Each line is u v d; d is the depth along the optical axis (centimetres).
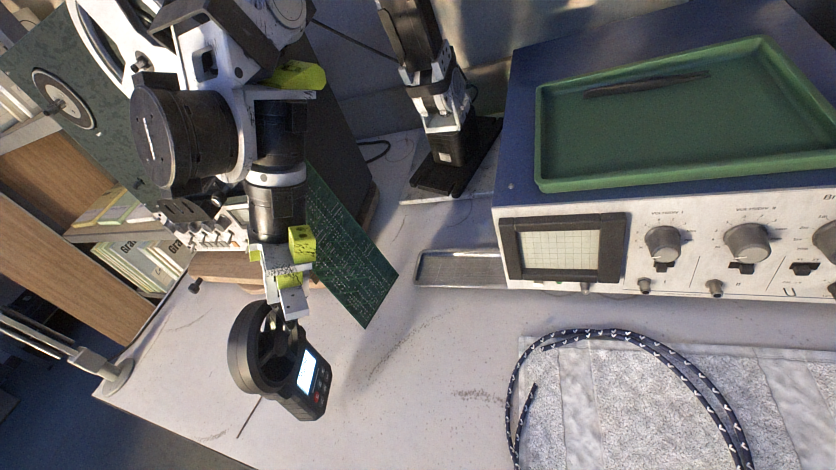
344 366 49.5
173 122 21.5
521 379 38.8
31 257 130.3
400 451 39.4
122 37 37.9
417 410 41.6
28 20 90.7
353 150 62.0
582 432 33.7
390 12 48.2
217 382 57.2
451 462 36.8
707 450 29.5
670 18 45.8
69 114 54.5
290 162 30.5
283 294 29.2
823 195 25.4
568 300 42.9
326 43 78.4
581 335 38.8
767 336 33.1
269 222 31.4
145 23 37.2
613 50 46.3
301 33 29.6
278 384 34.4
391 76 79.0
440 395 41.6
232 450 48.0
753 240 27.9
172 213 60.3
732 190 27.7
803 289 31.5
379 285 54.0
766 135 29.2
